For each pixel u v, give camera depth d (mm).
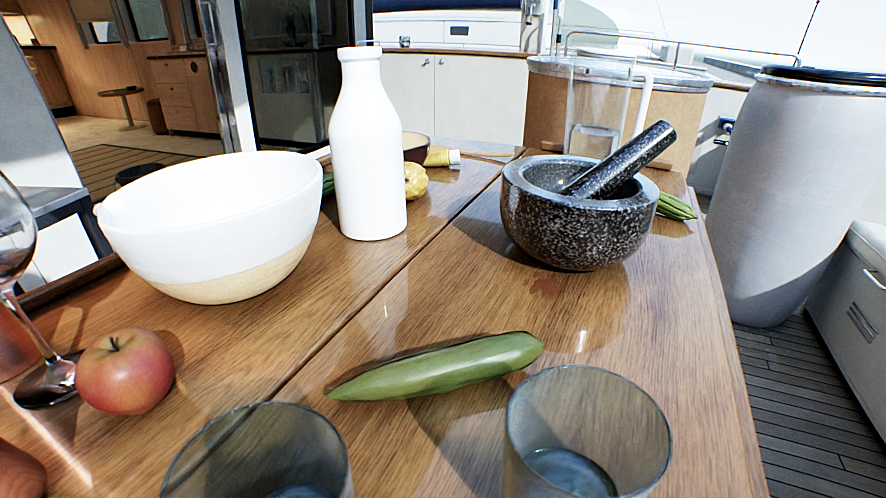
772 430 1081
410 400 318
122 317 393
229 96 2241
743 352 1380
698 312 421
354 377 310
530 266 497
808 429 1078
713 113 2539
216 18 2016
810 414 1126
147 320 391
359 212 524
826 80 1064
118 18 4222
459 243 544
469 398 321
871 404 1059
